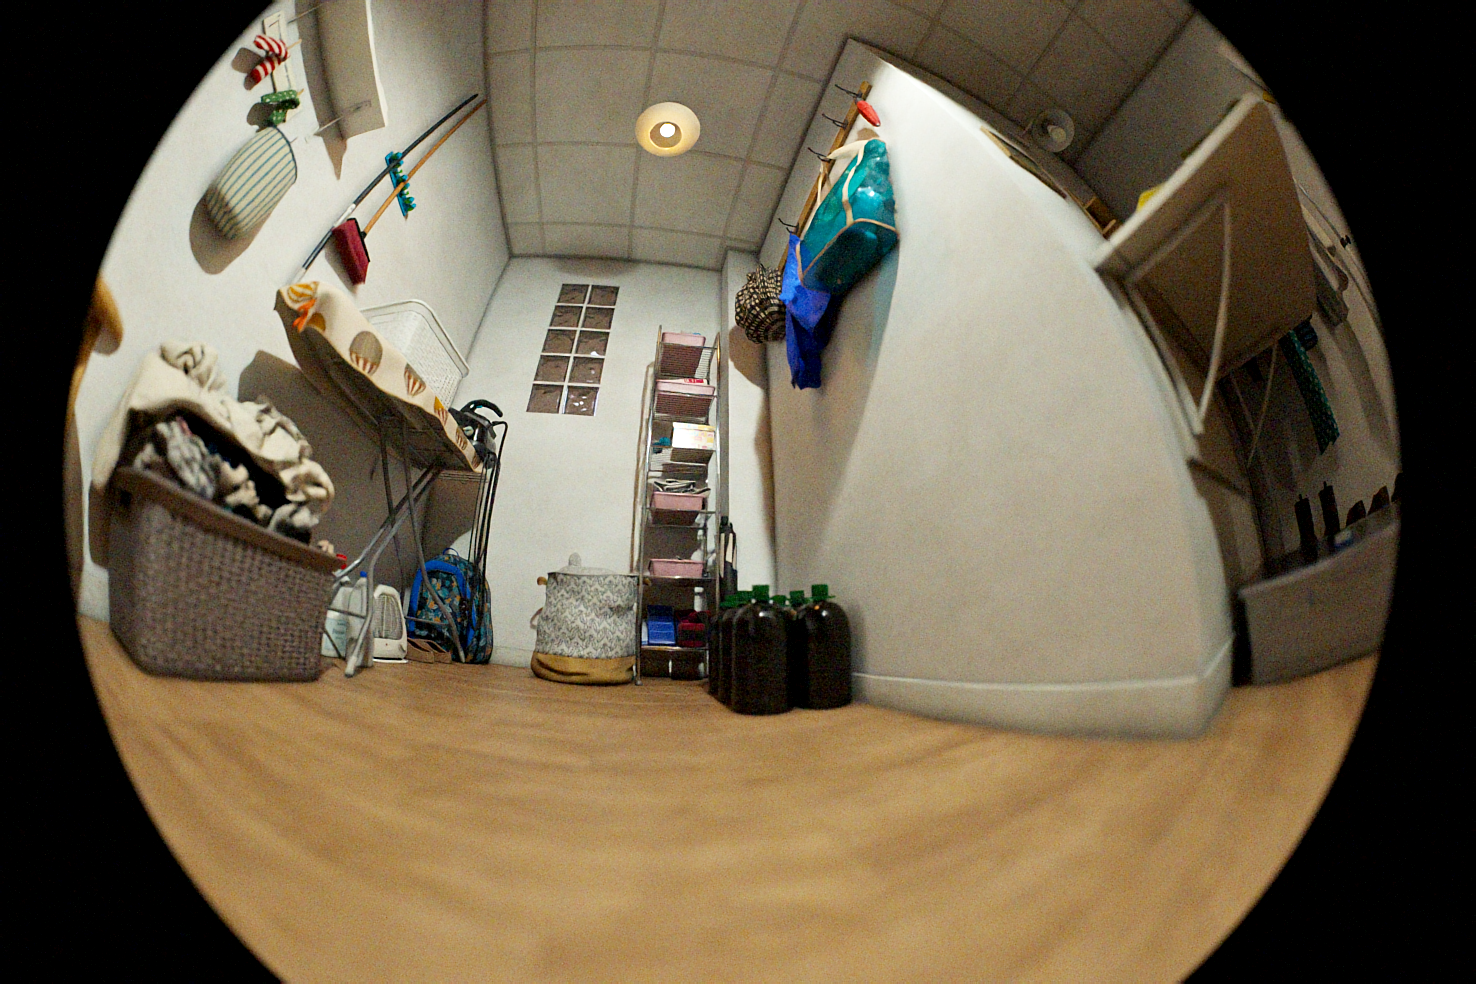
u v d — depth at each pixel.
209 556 0.259
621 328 2.308
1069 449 0.494
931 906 0.156
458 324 1.813
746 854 0.273
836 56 1.160
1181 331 0.510
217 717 0.154
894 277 0.987
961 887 0.168
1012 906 0.124
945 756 0.472
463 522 1.747
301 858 0.082
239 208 0.248
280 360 0.625
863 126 1.066
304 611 0.501
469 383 1.976
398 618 1.137
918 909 0.157
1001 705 0.547
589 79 1.249
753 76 1.311
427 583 1.286
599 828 0.306
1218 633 0.267
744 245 2.430
